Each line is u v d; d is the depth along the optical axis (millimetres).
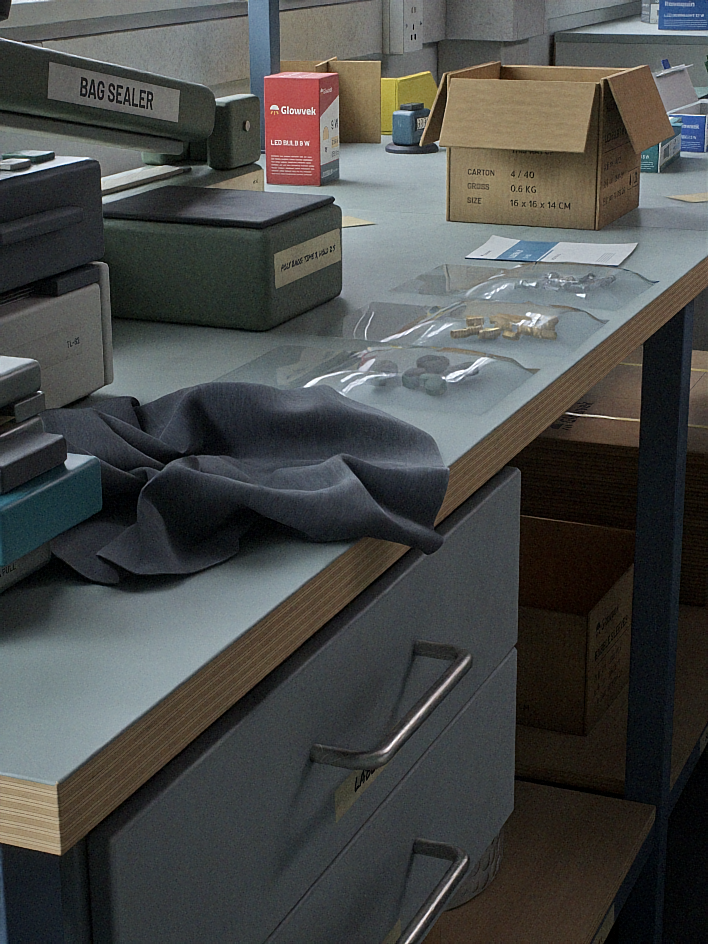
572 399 1212
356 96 2327
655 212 1799
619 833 1808
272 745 880
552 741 2009
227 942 856
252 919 881
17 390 780
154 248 1312
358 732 988
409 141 2236
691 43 3549
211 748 820
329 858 969
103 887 745
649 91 1761
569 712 2017
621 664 2119
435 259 1567
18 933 696
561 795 1886
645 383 1742
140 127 1432
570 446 2394
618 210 1758
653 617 1808
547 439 2403
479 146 1681
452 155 1735
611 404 2556
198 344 1267
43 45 1906
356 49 2687
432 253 1594
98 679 717
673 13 3665
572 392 1210
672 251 1595
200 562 839
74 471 766
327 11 2574
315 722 928
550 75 1829
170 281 1315
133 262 1322
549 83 1672
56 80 1299
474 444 1029
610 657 2070
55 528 755
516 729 2038
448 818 1158
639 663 1828
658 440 1753
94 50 2004
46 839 641
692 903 2056
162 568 816
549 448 2406
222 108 1548
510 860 1758
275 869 901
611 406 2546
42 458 754
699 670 2192
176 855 794
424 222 1752
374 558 897
